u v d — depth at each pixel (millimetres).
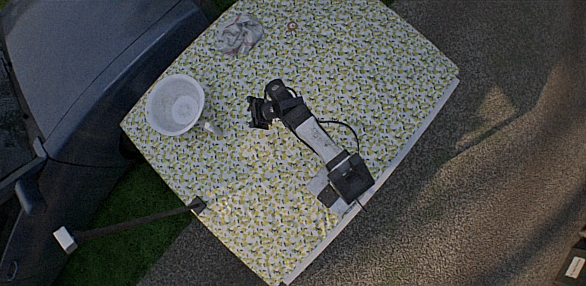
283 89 726
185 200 1044
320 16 1159
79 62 1015
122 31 1075
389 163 1056
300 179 1052
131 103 1211
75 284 1724
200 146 1077
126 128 1094
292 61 1127
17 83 991
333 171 604
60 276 1740
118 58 1047
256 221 1029
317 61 1125
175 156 1072
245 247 1014
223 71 1125
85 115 998
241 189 1049
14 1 1107
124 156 1501
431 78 1109
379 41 1137
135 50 1067
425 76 1111
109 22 1075
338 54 1129
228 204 1041
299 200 1040
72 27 1047
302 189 1046
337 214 1018
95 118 1052
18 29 1031
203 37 1153
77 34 1042
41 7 1069
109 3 1101
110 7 1096
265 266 1001
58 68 997
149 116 979
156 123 985
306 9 1166
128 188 1824
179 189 1051
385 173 1054
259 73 1121
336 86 1107
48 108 957
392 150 1064
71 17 1060
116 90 1068
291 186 1049
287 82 1113
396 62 1121
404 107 1090
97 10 1083
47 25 1040
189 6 1193
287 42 1141
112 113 1132
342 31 1146
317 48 1135
